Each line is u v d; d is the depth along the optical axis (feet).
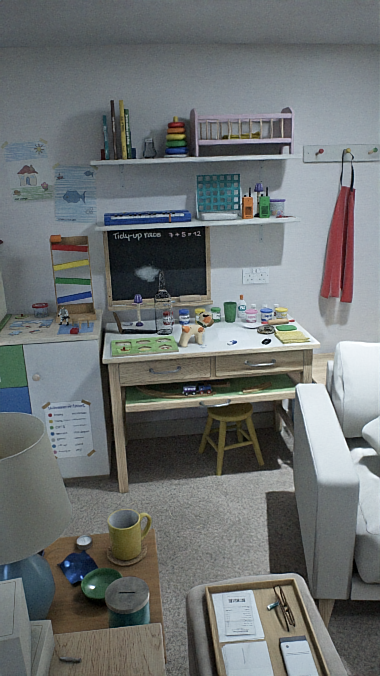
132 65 8.315
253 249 9.454
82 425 8.397
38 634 2.829
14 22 6.641
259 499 8.291
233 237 9.346
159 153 8.770
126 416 10.135
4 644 2.385
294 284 9.745
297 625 4.501
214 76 8.510
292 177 9.153
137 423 10.161
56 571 4.137
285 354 8.169
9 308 9.242
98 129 8.542
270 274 9.632
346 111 8.924
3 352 7.889
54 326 8.461
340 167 9.199
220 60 8.448
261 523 7.736
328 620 5.883
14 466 3.047
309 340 8.167
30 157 8.538
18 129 8.395
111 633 3.059
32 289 9.192
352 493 5.268
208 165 8.923
